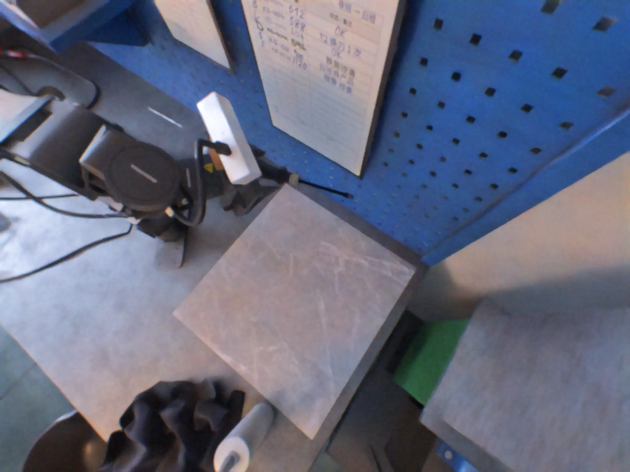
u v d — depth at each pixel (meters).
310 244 0.689
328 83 0.364
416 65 0.299
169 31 0.564
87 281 0.672
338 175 0.606
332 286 0.650
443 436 0.394
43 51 0.965
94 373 0.600
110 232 0.717
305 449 0.542
